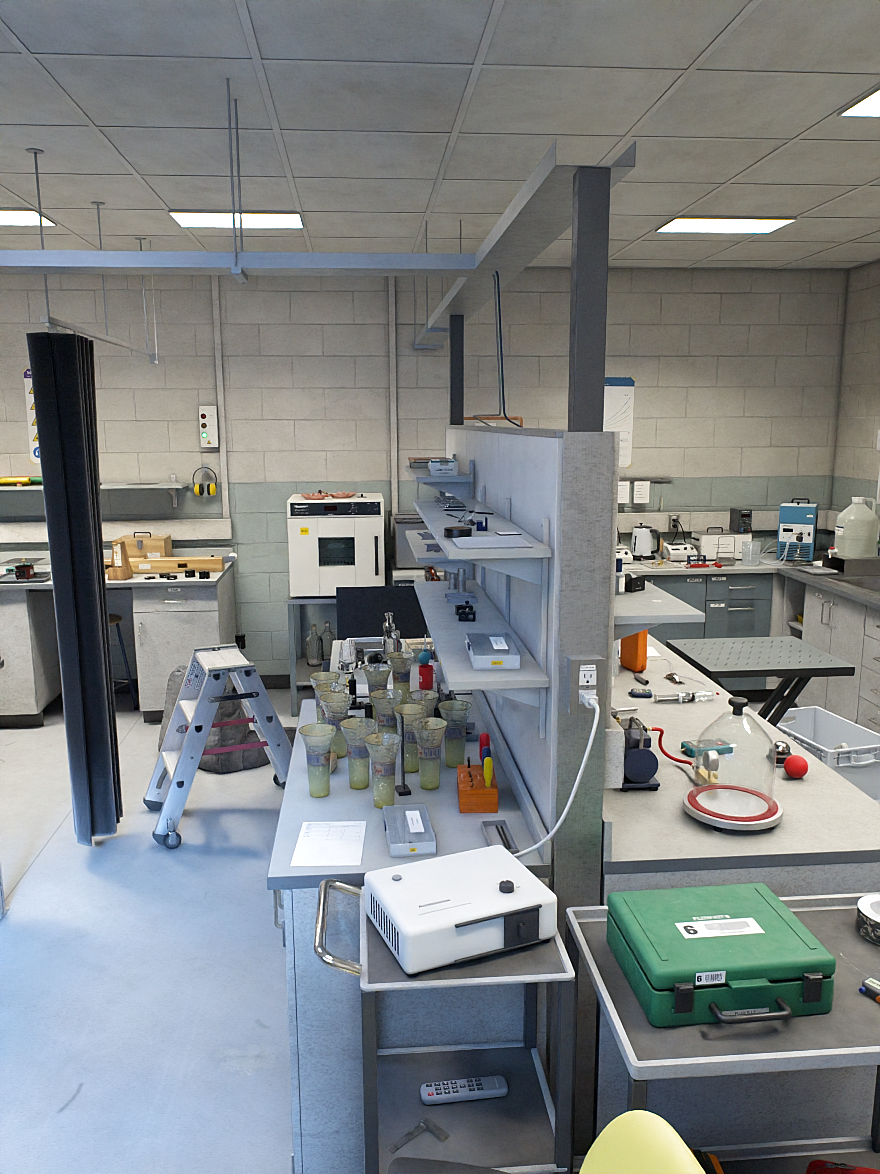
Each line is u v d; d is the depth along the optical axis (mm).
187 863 3769
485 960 1594
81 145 3222
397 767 2431
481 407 5980
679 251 5343
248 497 5966
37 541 5862
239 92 2712
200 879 3637
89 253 2668
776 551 6310
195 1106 2432
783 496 6259
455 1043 1959
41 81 2615
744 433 6155
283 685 6215
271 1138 2322
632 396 6045
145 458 5867
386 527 6076
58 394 3459
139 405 5803
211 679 3880
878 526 5638
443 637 2201
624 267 5872
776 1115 2059
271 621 6131
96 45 2367
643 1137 1162
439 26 2265
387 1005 1928
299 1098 1956
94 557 3641
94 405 3713
